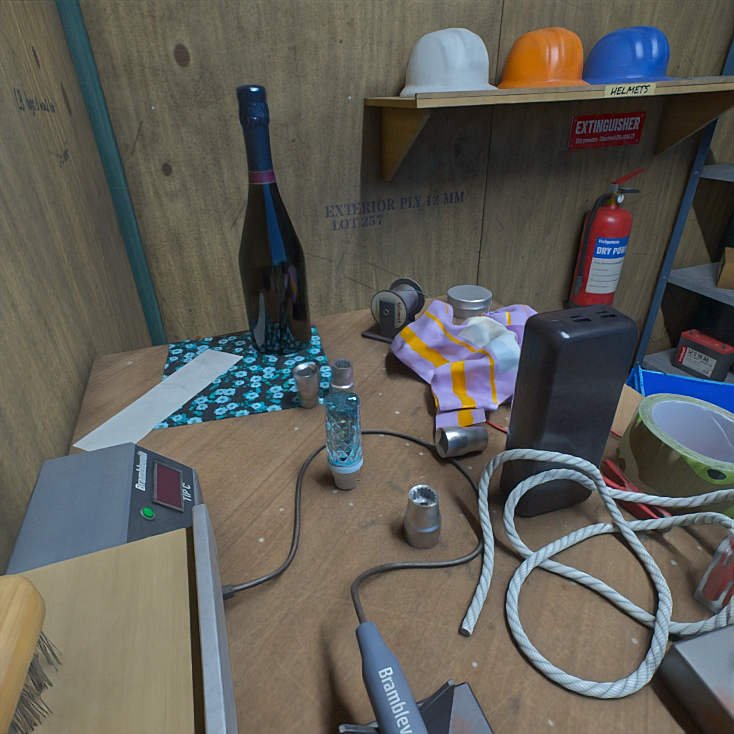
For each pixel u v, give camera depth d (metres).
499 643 0.316
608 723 0.276
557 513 0.410
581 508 0.413
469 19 1.279
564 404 0.346
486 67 1.119
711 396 1.640
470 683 0.296
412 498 0.373
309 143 1.293
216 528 0.409
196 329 1.432
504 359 0.522
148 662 0.156
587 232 1.624
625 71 1.257
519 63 1.204
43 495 0.338
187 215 1.276
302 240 1.413
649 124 1.622
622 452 0.434
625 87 1.159
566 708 0.283
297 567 0.373
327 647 0.318
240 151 1.246
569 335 0.319
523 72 1.199
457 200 1.518
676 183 1.783
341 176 1.363
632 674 0.291
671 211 1.840
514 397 0.377
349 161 1.351
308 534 0.400
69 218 0.719
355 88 1.266
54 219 0.640
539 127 1.493
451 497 0.430
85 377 0.636
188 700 0.146
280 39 1.159
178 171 1.220
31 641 0.135
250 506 0.429
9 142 0.530
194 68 1.129
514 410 0.381
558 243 1.731
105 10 1.030
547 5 1.330
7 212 0.482
